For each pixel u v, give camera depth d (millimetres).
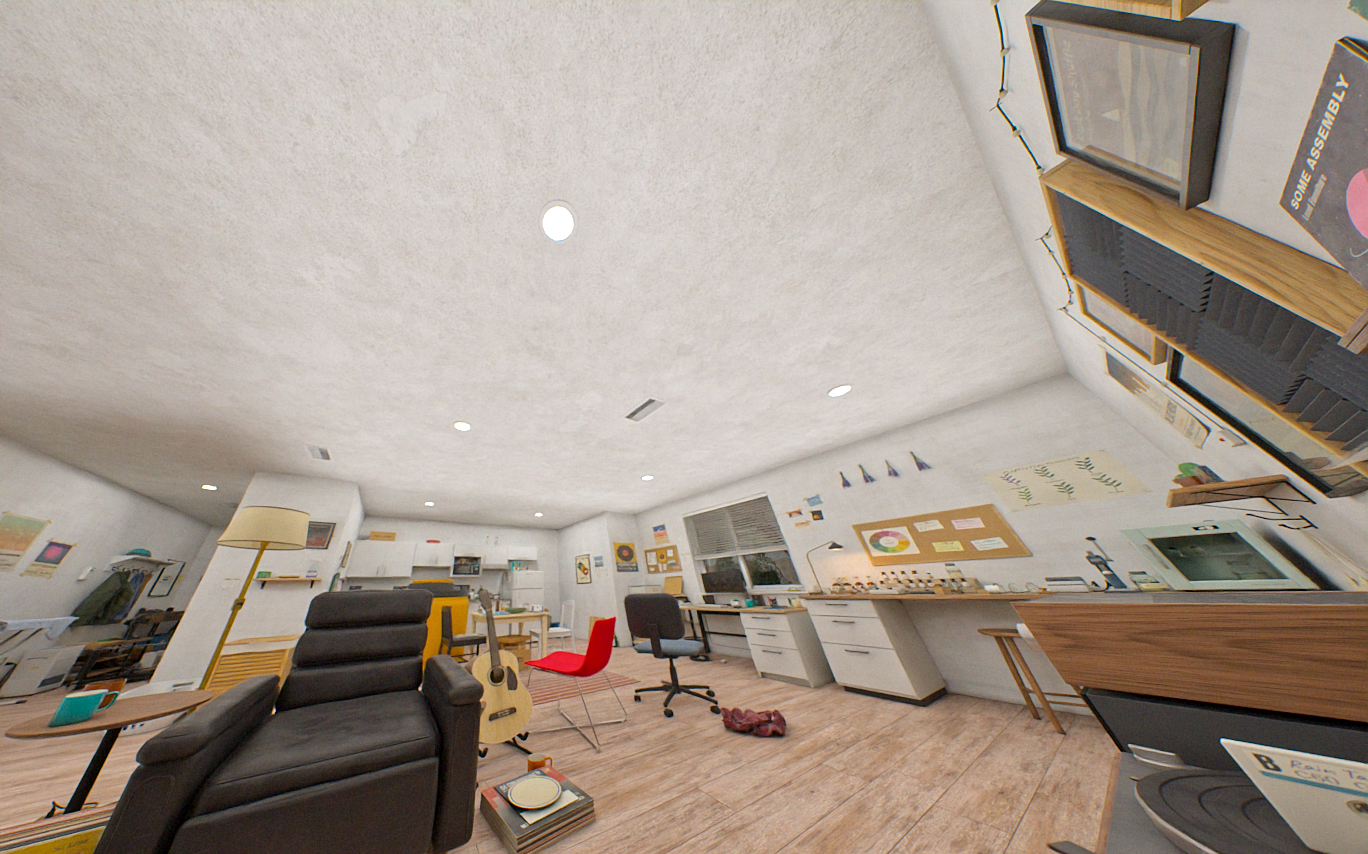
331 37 768
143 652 4066
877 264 1355
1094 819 1040
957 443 2470
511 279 1373
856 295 1498
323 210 1109
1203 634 319
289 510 1775
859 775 1316
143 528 4073
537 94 865
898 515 2681
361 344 1700
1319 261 488
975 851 931
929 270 1388
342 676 1441
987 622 2184
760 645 2811
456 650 3644
